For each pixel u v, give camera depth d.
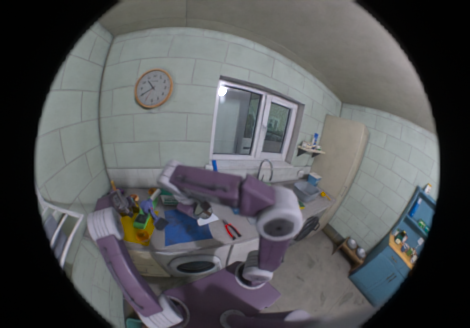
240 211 0.212
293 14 0.249
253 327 0.052
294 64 0.869
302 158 1.470
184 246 0.541
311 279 0.909
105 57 0.262
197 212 0.452
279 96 1.106
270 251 0.236
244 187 0.193
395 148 0.611
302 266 1.127
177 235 0.595
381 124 0.778
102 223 0.134
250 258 0.337
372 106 0.824
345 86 0.844
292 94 1.022
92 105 0.366
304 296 0.701
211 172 0.228
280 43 0.612
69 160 0.225
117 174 0.737
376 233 0.749
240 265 0.407
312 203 1.101
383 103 0.565
